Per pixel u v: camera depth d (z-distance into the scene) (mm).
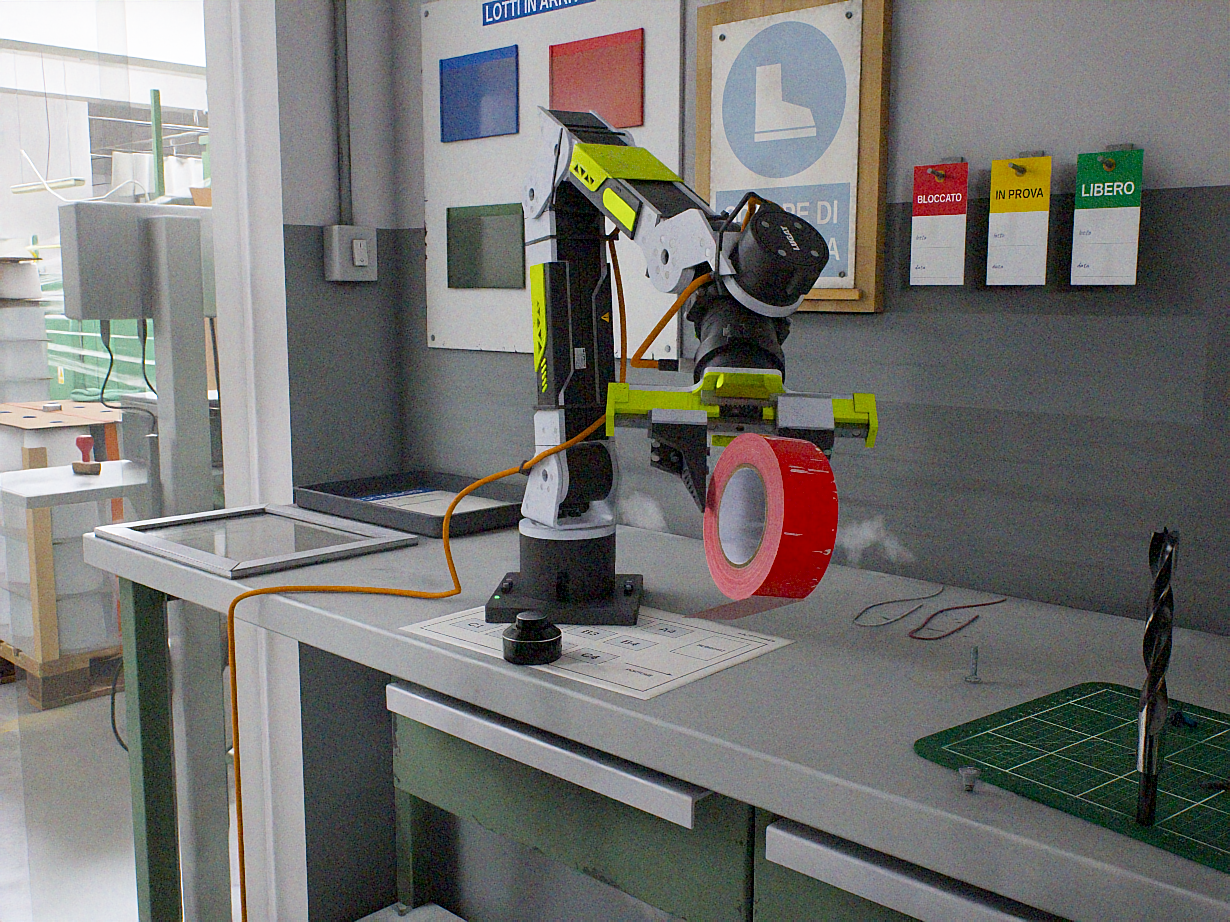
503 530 1569
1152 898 644
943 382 1273
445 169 1779
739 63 1385
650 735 887
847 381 1353
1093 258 1130
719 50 1403
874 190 1285
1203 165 1077
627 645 1064
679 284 921
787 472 721
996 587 1255
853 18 1279
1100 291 1151
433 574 1328
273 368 1800
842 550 1381
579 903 1754
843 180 1308
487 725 1024
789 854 815
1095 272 1130
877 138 1277
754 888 874
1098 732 849
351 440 1865
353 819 1939
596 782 938
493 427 1777
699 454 808
